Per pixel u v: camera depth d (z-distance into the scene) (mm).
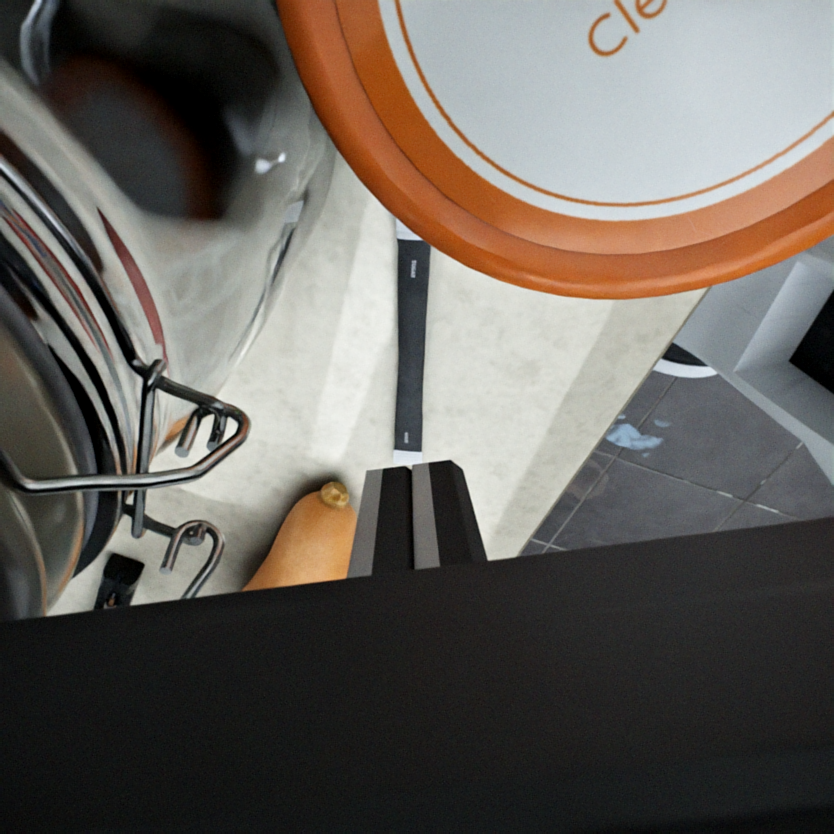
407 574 57
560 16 103
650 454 1355
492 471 287
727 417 1278
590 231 123
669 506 1440
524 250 127
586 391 256
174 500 321
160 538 340
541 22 104
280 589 57
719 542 55
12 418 70
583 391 256
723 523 1455
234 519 325
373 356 256
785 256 121
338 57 110
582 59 106
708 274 125
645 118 110
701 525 1465
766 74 105
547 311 236
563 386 256
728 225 120
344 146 117
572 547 1554
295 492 308
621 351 243
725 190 116
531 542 1558
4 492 67
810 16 99
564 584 52
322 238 228
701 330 466
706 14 101
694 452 1340
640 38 103
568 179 118
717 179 115
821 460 412
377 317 245
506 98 111
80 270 81
